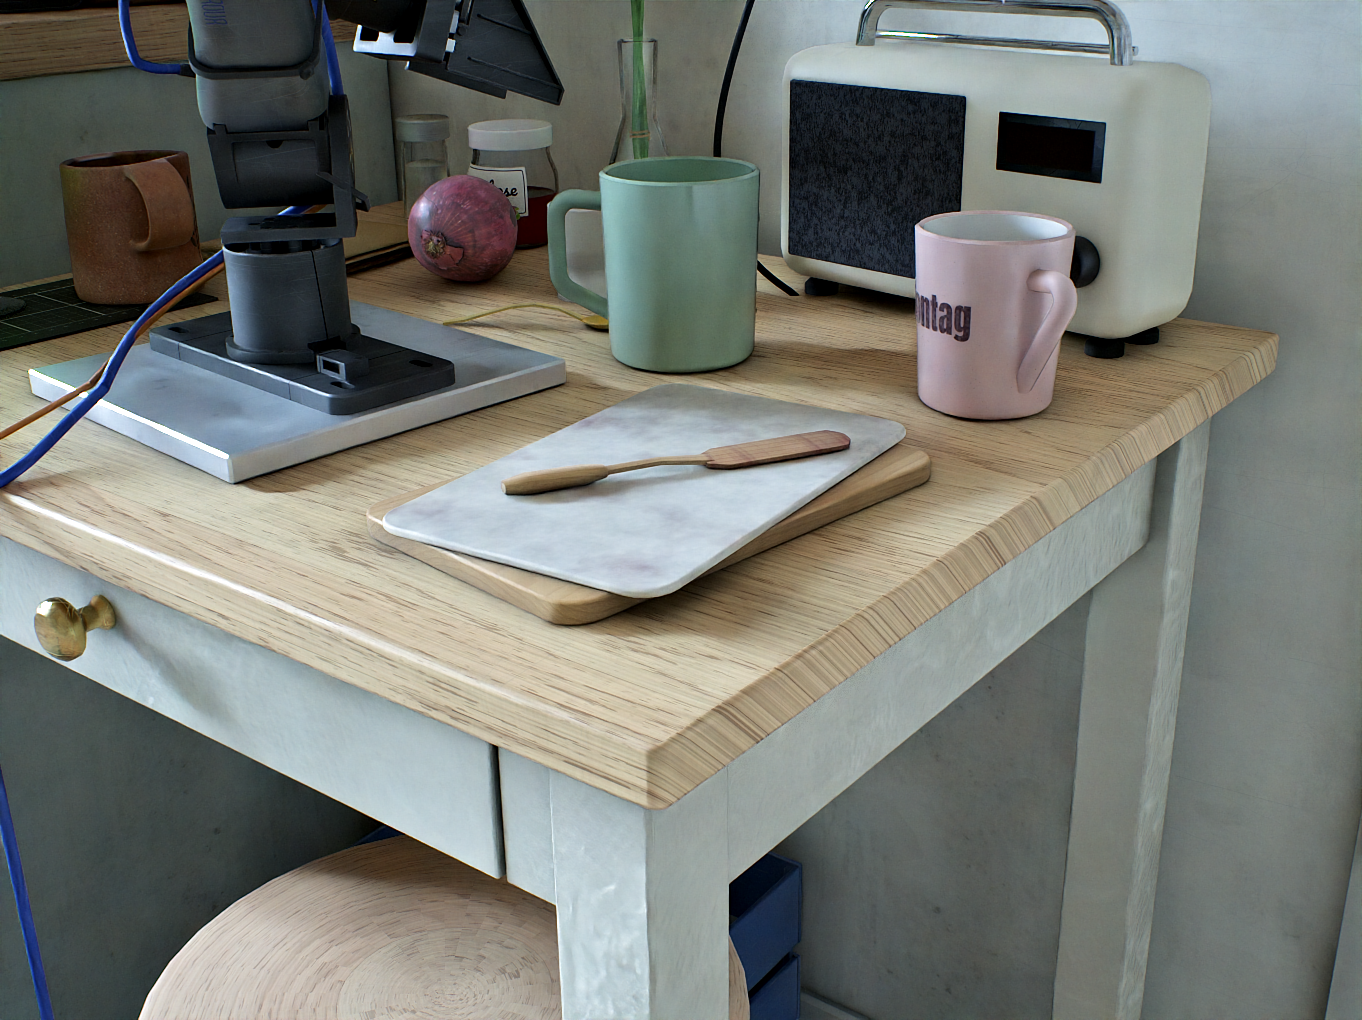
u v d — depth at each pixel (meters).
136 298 1.001
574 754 0.506
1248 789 1.047
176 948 1.366
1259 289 0.940
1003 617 0.775
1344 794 1.006
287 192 0.792
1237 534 0.997
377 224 1.169
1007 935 1.215
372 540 0.642
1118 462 0.743
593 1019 0.588
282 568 0.617
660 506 0.634
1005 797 1.175
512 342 0.916
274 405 0.765
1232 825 1.063
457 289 1.038
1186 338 0.900
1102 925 1.028
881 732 0.694
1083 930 1.039
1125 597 0.944
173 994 0.819
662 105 1.175
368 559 0.624
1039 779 1.151
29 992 1.254
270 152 0.776
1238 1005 1.104
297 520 0.663
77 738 1.238
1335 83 0.878
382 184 1.363
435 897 0.895
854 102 0.921
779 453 0.681
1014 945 1.214
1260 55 0.898
